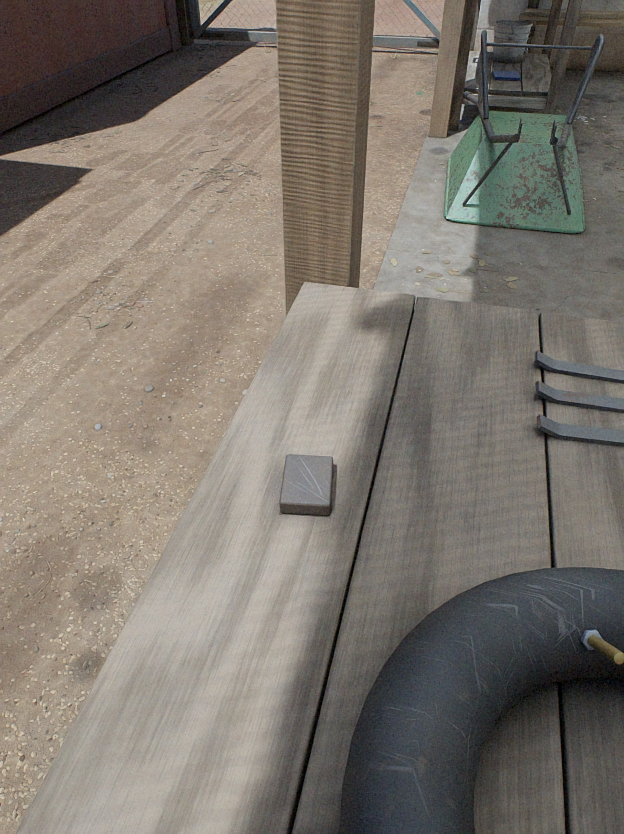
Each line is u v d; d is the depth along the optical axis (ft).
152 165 9.813
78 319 6.354
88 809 1.188
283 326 2.475
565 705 1.331
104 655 3.582
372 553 1.635
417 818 0.970
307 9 2.175
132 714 1.323
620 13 13.061
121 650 1.434
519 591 1.286
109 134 11.049
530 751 1.260
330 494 1.729
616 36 13.869
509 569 1.594
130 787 1.216
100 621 3.747
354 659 1.413
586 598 1.267
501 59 12.113
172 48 16.345
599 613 1.251
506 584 1.310
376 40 15.967
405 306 2.584
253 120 11.625
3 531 4.276
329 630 1.468
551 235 7.728
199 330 6.178
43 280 6.987
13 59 11.081
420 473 1.855
